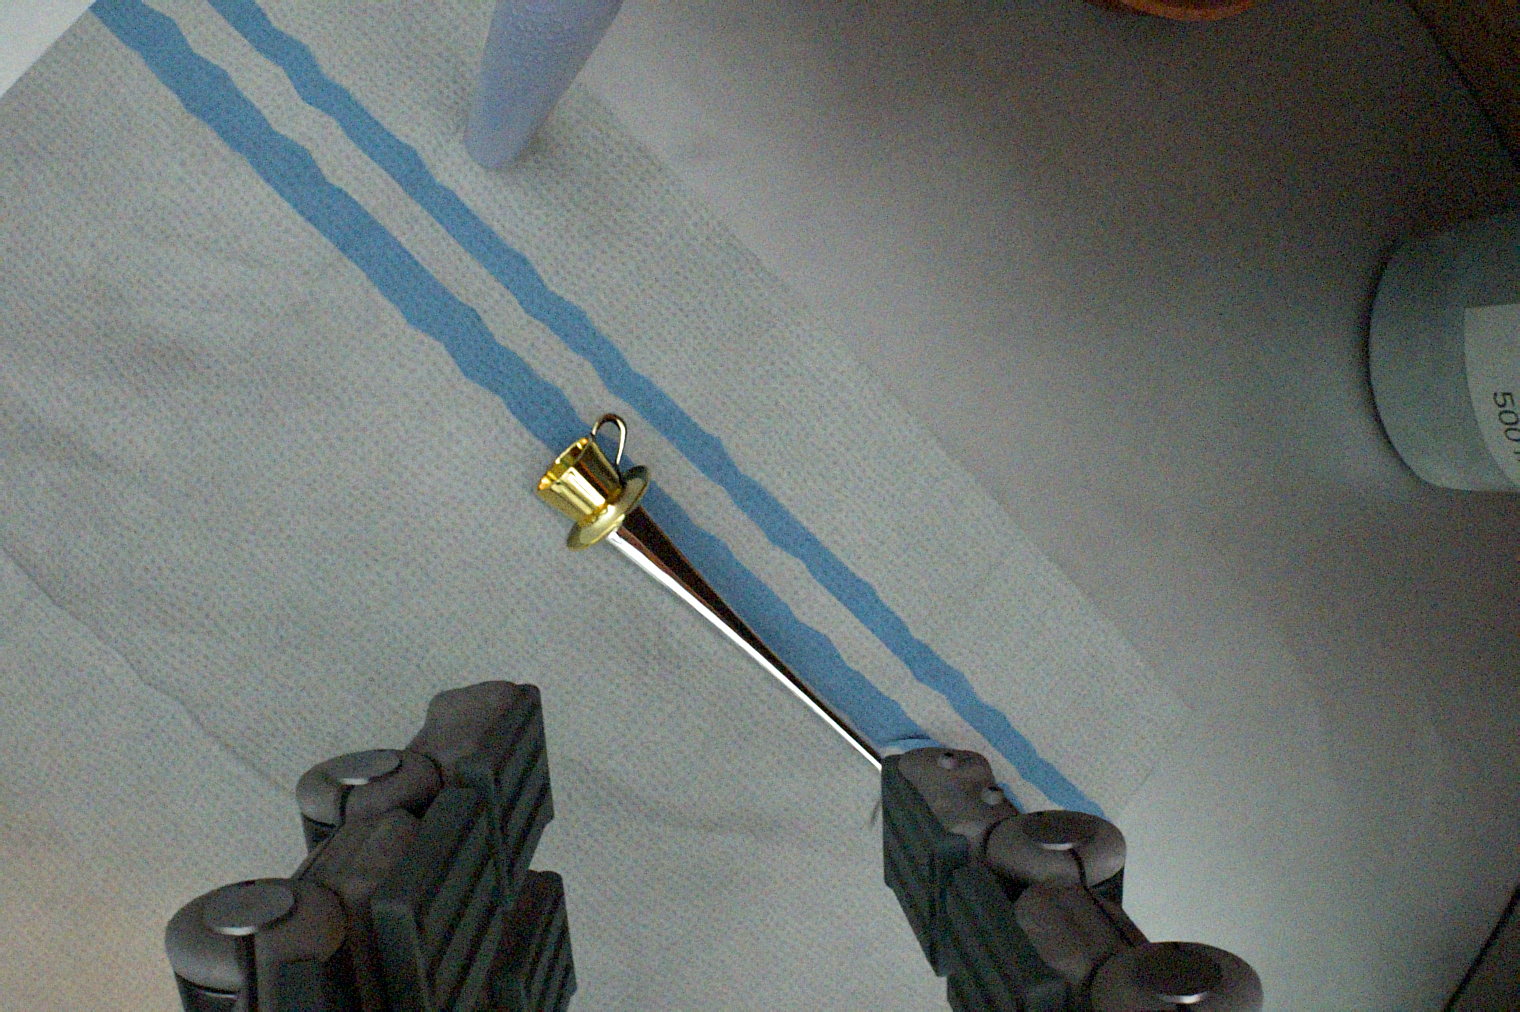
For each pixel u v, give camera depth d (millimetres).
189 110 220
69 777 214
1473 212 335
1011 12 280
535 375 244
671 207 252
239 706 225
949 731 273
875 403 268
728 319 256
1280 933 313
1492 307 270
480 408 240
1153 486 294
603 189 248
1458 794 337
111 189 216
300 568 229
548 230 244
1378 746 323
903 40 270
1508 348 265
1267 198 306
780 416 261
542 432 244
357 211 230
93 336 215
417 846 100
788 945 263
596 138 247
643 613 252
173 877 220
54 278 212
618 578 250
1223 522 301
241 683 225
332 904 88
